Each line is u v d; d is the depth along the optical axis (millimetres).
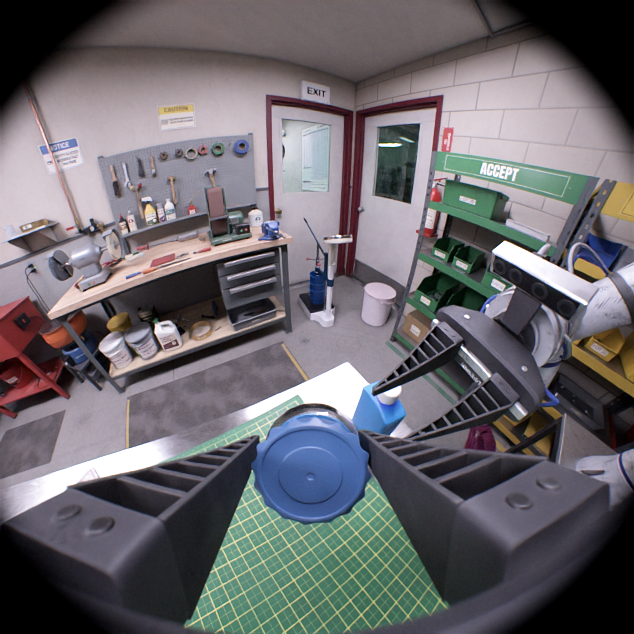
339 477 74
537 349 139
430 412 1289
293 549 213
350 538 227
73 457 794
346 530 238
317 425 83
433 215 1389
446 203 1070
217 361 1678
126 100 746
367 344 1863
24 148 535
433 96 947
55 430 889
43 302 1051
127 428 1073
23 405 954
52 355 1267
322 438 81
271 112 1320
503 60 508
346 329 2025
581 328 184
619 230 436
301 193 2050
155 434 1086
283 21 616
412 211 1739
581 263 480
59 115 566
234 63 922
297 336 1944
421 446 63
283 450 80
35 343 1111
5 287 791
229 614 129
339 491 71
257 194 1769
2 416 814
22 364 928
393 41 724
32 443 754
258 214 1654
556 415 662
